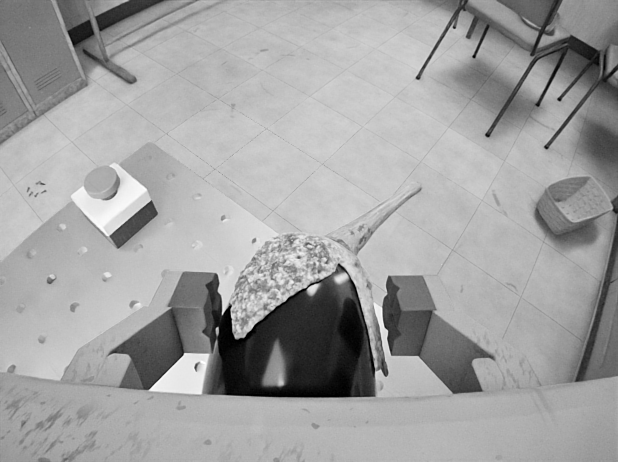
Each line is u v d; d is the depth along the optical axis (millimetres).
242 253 437
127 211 399
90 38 1857
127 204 394
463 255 1324
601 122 1906
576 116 1894
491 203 1470
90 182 375
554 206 1323
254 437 52
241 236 448
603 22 2089
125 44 1835
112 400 56
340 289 104
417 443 52
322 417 56
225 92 1669
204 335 95
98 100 1582
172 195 470
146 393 59
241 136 1527
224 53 1836
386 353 390
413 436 53
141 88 1644
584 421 53
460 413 56
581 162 1684
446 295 96
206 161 1440
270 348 91
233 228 453
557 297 1267
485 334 82
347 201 1401
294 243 109
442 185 1492
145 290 400
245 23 2015
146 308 88
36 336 356
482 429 53
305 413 57
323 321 96
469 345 82
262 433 53
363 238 141
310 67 1829
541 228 1430
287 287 98
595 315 1224
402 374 379
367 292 111
